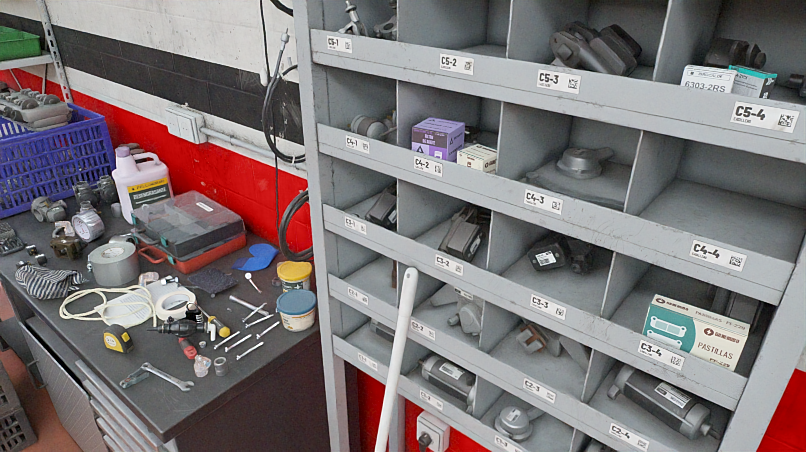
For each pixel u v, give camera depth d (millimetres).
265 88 1652
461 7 1008
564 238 999
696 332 776
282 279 1634
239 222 1879
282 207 1832
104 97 2429
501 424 1134
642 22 911
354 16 997
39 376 2324
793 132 591
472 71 821
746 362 809
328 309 1319
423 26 939
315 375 1624
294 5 1008
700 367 761
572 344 1030
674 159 907
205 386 1336
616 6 928
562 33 777
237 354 1438
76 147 2235
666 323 797
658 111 672
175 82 1982
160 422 1236
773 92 781
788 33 792
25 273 1658
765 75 632
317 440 1740
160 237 1784
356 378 1806
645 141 726
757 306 840
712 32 837
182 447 1300
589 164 953
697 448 891
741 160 892
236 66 1705
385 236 1090
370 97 1200
